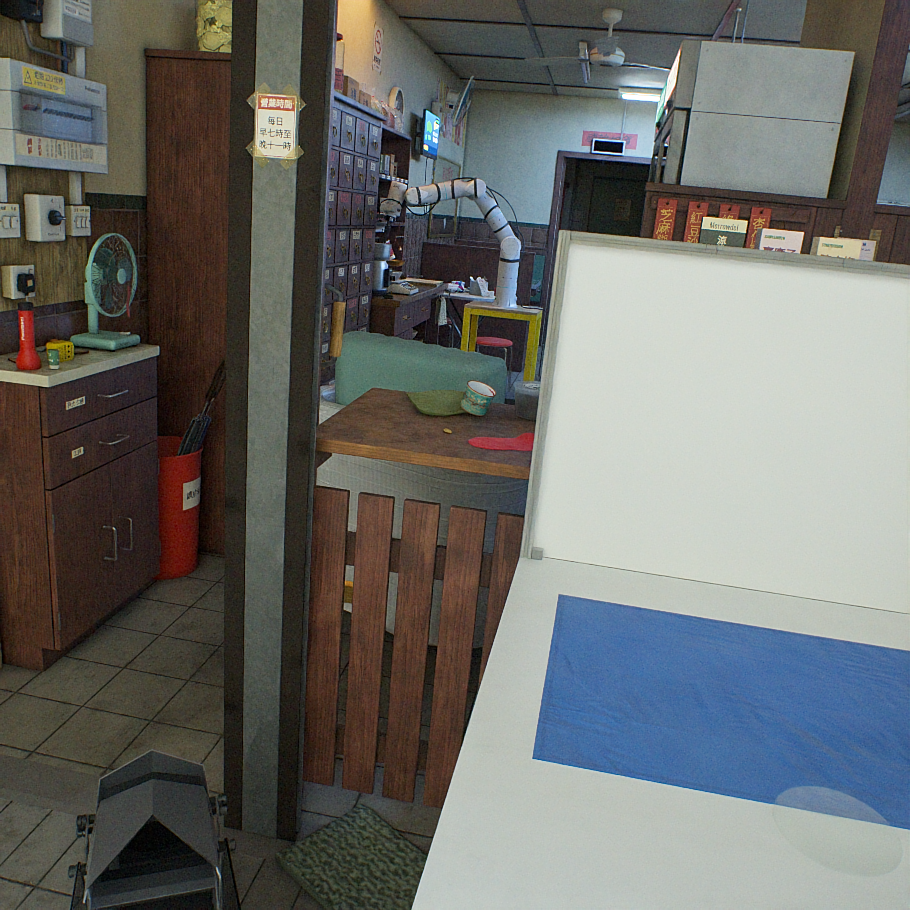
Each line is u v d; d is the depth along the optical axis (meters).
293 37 1.315
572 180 10.338
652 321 1.321
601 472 1.403
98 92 2.299
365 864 1.683
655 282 1.304
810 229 2.756
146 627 2.555
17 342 2.264
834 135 2.743
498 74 7.452
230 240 1.424
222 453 3.005
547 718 0.987
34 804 1.784
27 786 1.835
